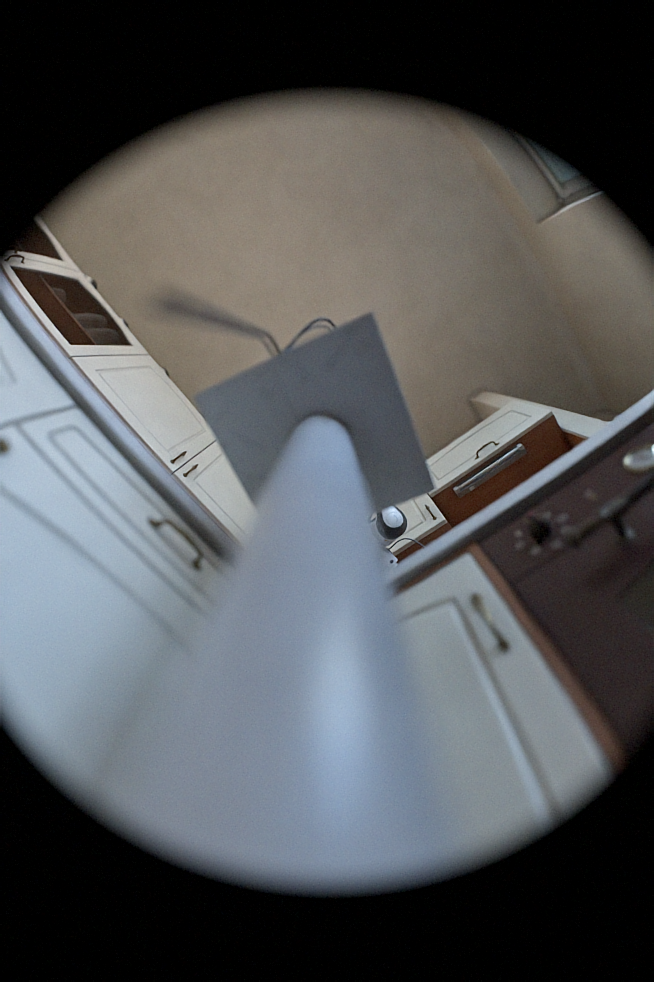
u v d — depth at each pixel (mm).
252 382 593
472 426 2448
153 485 602
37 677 278
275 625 129
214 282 2104
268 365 584
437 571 648
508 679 401
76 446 494
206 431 1609
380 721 101
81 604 364
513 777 311
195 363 2281
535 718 344
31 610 311
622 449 555
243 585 161
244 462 644
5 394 421
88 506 453
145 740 329
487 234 2008
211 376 2313
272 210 1960
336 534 202
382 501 674
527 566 513
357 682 111
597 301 1764
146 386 1366
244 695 101
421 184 1907
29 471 398
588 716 309
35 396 471
